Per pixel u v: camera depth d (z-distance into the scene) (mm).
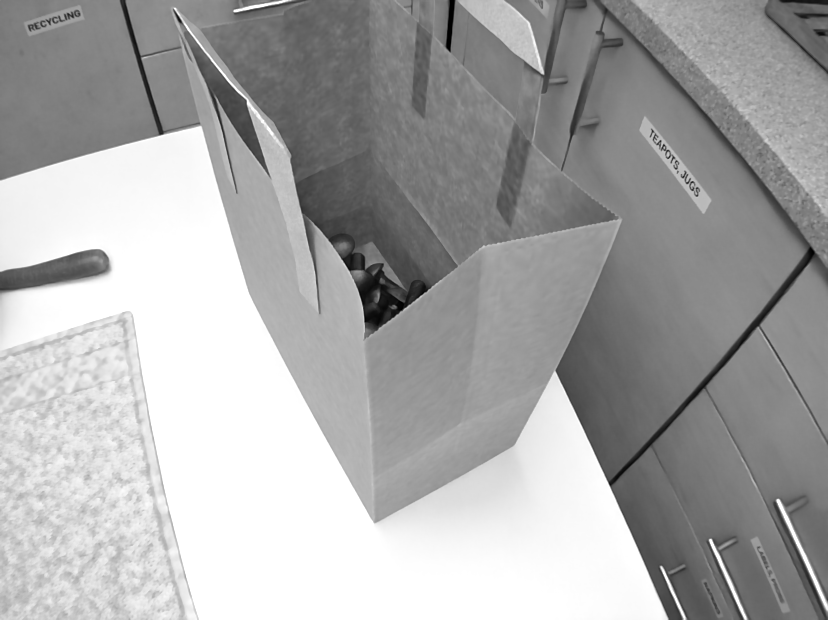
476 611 464
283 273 375
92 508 487
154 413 545
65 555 461
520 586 477
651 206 756
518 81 1018
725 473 722
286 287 387
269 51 414
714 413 724
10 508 477
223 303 615
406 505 508
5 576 442
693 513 810
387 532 498
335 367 377
